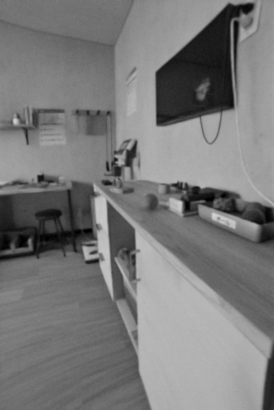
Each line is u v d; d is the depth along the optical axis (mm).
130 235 1143
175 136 1157
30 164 2115
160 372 529
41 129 2085
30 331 1029
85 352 917
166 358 478
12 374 824
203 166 947
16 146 2020
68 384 781
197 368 341
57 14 1664
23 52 1860
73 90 2125
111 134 2334
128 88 1852
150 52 1335
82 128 2257
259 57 598
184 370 390
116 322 1114
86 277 1573
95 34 1950
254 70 619
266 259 361
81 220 2479
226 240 456
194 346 345
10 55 1826
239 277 310
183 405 410
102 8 1601
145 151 1607
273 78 564
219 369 282
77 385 777
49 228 2340
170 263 418
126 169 2146
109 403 720
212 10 760
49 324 1081
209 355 303
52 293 1356
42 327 1058
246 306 245
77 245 2164
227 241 451
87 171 2386
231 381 260
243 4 587
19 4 1577
